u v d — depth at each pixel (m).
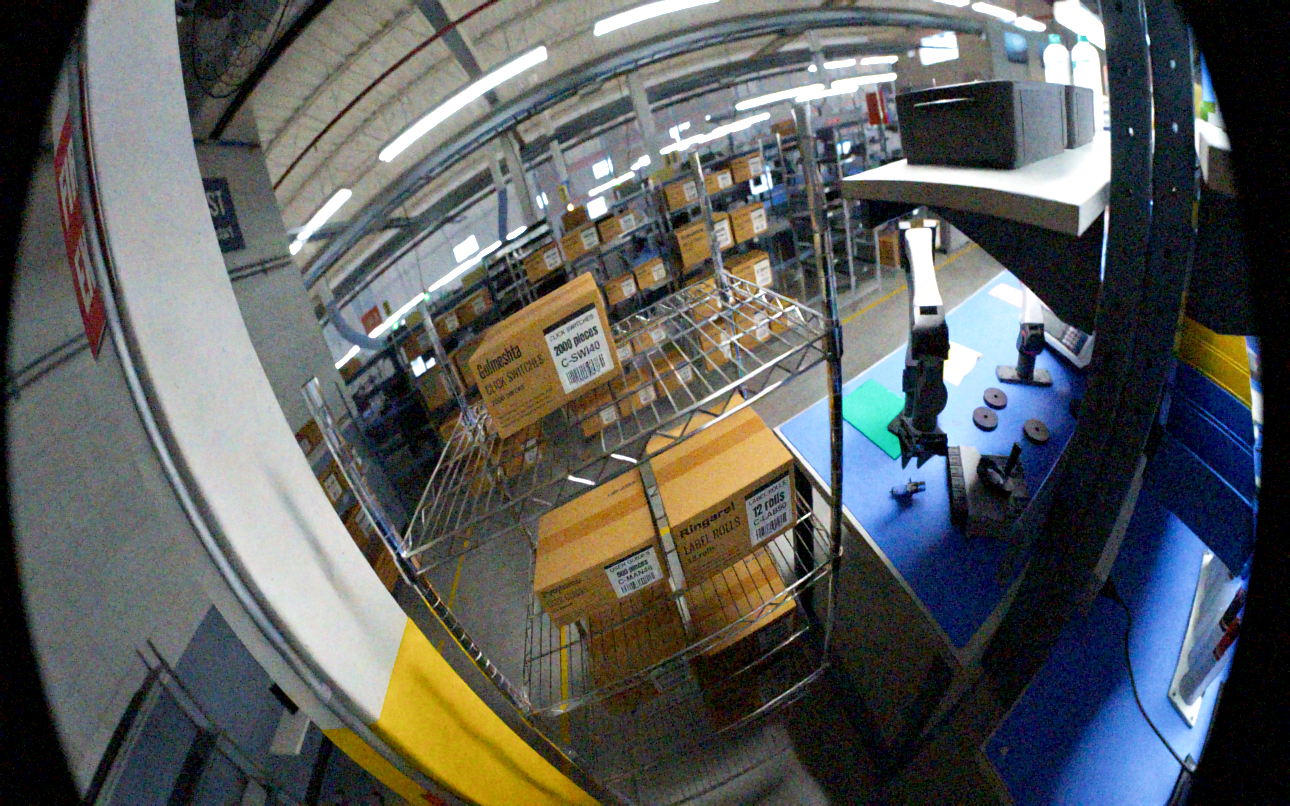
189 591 0.918
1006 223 0.289
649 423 3.264
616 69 4.038
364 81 3.336
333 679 0.359
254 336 1.876
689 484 0.723
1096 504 0.201
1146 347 0.113
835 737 1.012
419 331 2.594
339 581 0.440
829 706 1.108
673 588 1.880
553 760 1.350
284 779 1.084
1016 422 0.600
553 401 0.605
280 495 0.366
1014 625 0.356
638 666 0.879
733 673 0.910
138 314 0.149
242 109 1.672
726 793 1.038
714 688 0.987
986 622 0.393
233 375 0.312
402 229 7.925
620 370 0.611
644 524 0.748
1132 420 0.141
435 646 2.113
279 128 2.663
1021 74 2.879
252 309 1.876
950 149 0.317
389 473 3.361
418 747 0.460
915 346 0.544
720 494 0.667
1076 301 0.208
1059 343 0.596
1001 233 0.302
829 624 0.727
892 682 1.036
